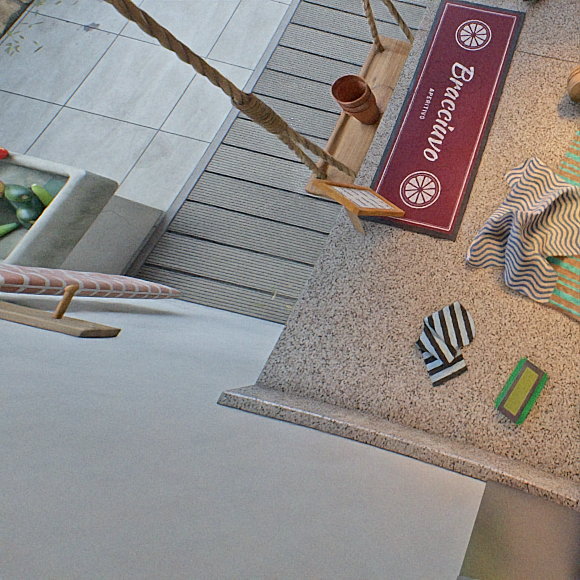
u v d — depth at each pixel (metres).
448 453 0.597
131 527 0.344
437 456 0.595
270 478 0.455
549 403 0.675
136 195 1.851
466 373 0.694
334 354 0.713
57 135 1.956
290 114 1.977
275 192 1.841
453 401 0.681
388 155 0.838
